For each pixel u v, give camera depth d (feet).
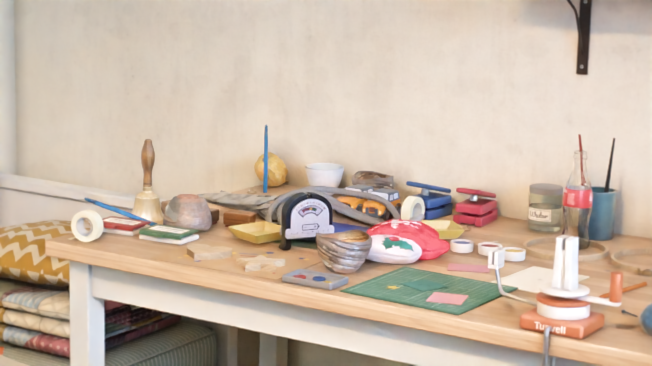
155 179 11.026
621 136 8.975
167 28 10.753
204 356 10.226
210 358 10.290
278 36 10.234
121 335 10.069
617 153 9.005
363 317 7.430
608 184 8.796
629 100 8.913
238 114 10.519
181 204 8.789
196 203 8.800
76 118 11.365
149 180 8.990
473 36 9.418
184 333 10.179
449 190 9.466
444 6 9.499
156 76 10.875
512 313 7.242
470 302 7.389
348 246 7.852
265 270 7.943
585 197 8.544
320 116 10.142
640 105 8.880
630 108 8.917
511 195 9.438
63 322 9.503
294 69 10.202
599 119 9.036
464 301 7.405
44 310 9.517
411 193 9.838
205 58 10.605
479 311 7.264
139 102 11.000
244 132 10.514
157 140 10.960
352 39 9.911
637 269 8.058
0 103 11.555
